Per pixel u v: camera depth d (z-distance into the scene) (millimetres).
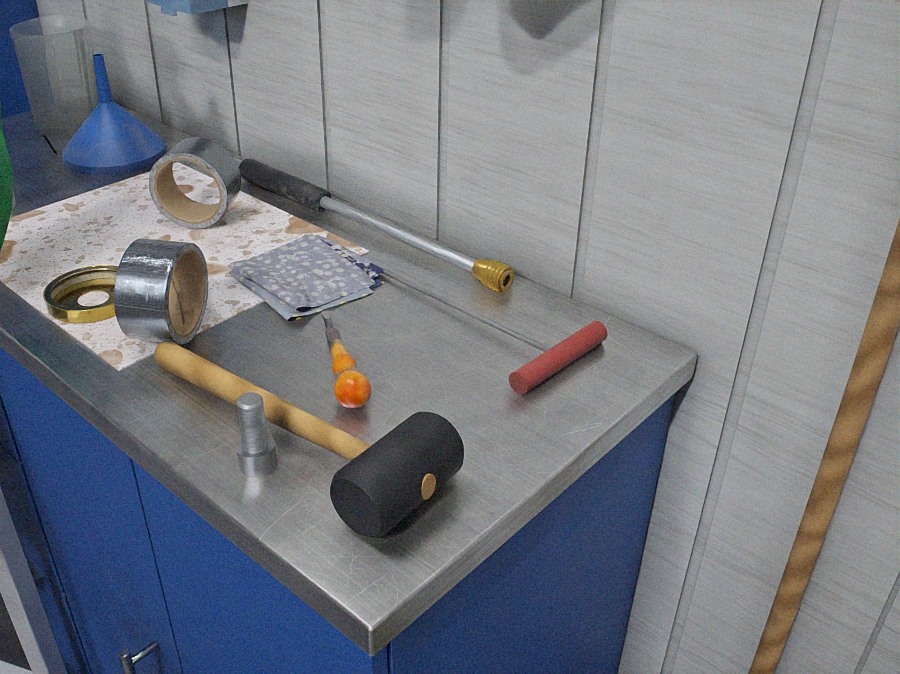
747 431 844
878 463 763
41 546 1169
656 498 961
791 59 676
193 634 869
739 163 740
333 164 1106
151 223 1044
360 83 1014
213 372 751
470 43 883
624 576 985
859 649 855
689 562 969
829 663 887
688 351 843
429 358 824
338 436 675
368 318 880
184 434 724
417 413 671
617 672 1130
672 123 768
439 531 640
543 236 920
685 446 904
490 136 914
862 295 713
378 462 618
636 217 833
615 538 910
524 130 881
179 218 1028
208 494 666
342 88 1038
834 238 710
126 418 740
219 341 840
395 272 959
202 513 679
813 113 685
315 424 688
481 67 886
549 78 836
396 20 937
